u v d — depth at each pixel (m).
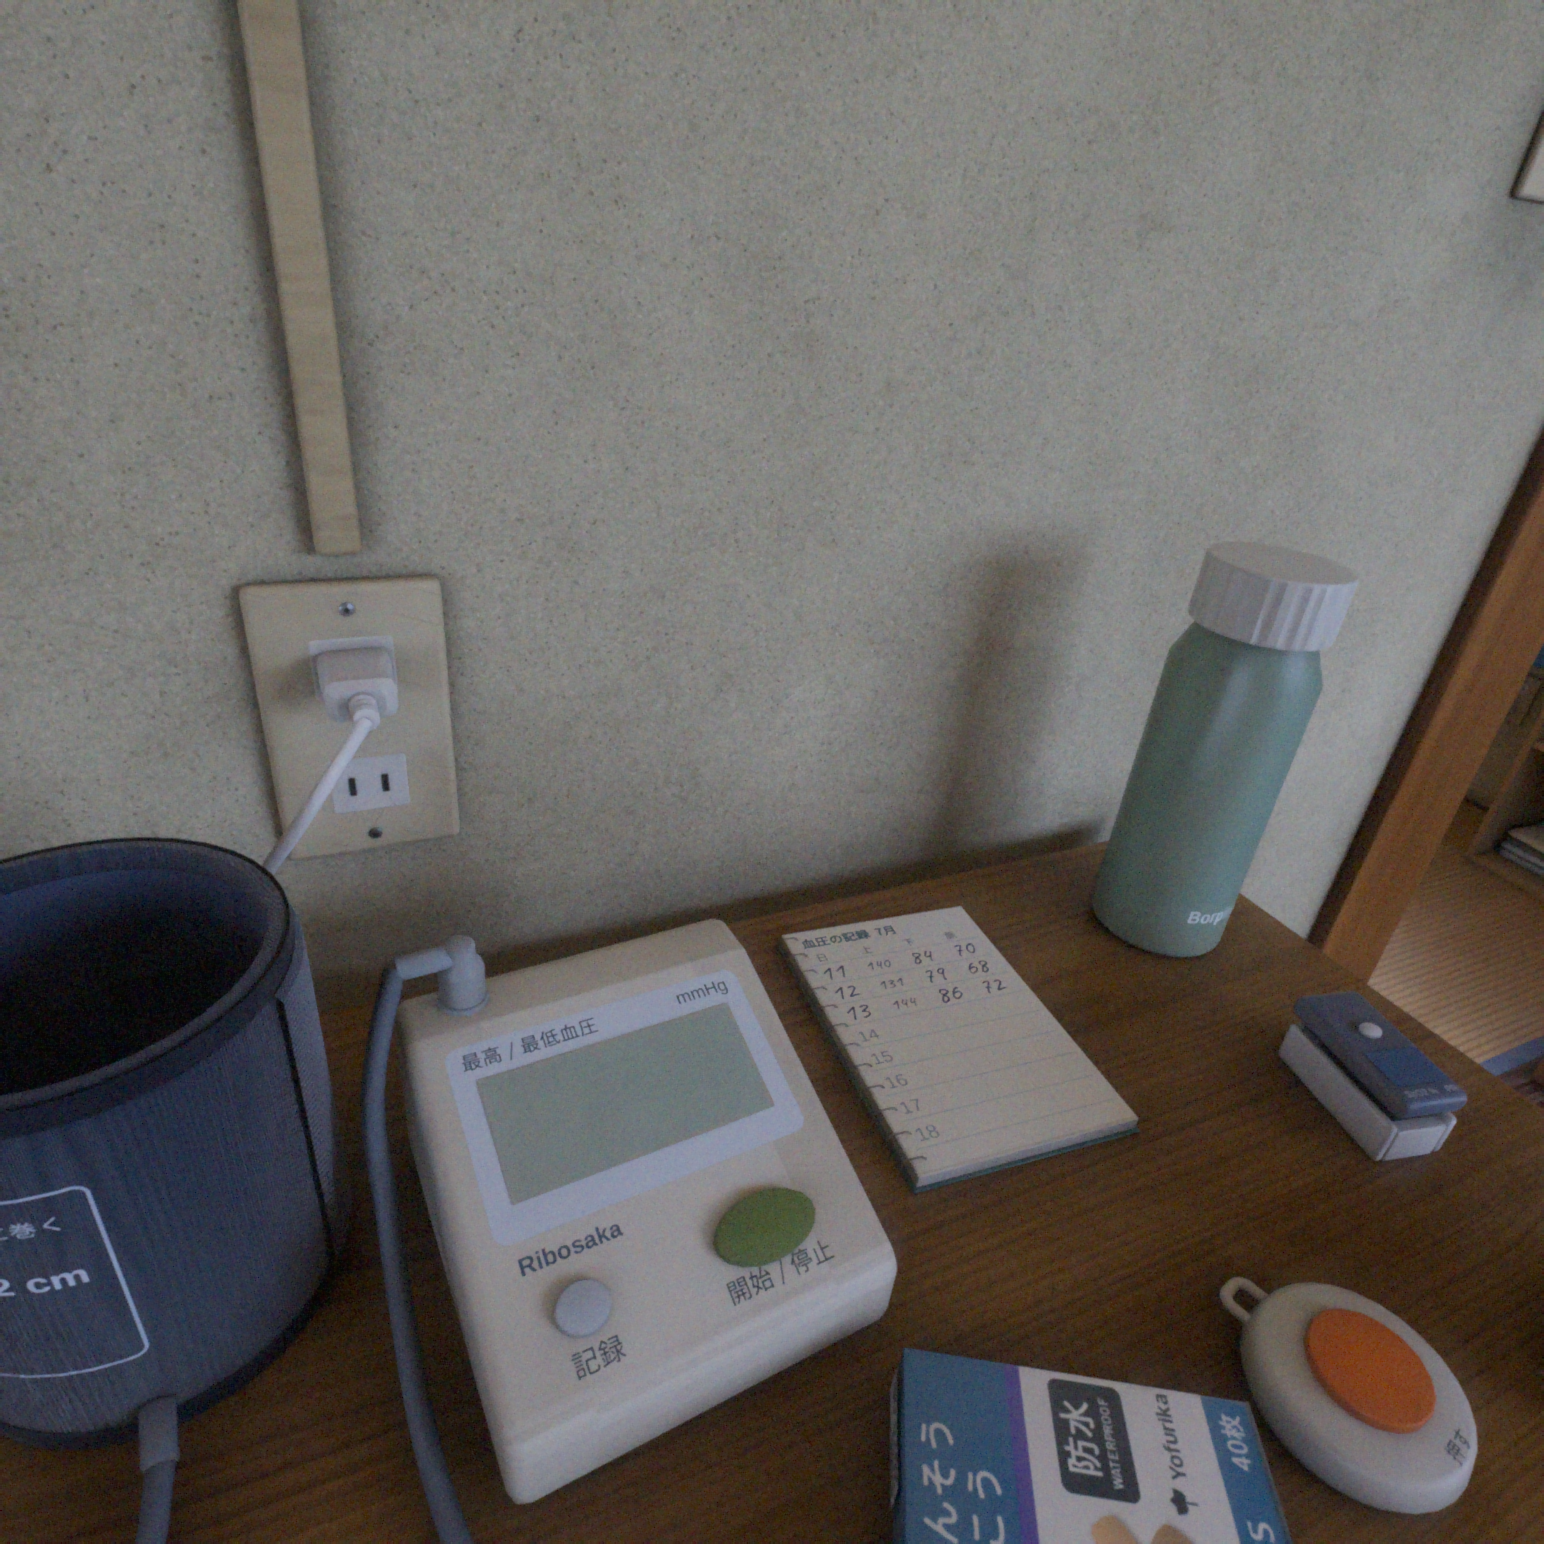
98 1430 0.285
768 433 0.442
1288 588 0.437
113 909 0.320
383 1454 0.293
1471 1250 0.391
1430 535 0.694
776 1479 0.297
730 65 0.365
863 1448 0.306
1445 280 0.578
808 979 0.486
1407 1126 0.422
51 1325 0.259
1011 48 0.406
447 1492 0.277
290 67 0.304
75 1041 0.333
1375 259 0.547
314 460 0.360
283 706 0.400
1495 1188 0.420
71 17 0.286
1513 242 0.587
